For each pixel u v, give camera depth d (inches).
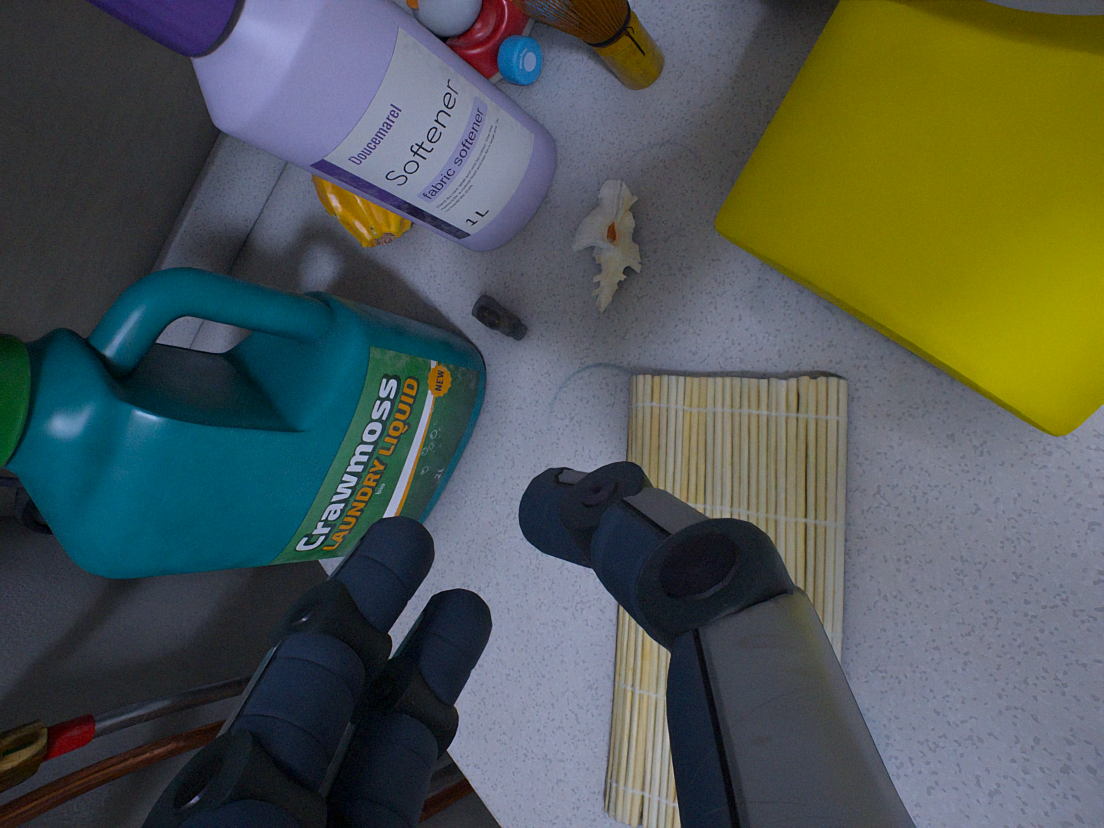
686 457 14.09
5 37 17.59
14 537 24.70
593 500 4.00
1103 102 6.48
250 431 12.29
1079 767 10.56
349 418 13.98
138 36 19.03
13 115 18.41
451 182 15.06
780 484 13.03
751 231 8.75
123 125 20.09
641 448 14.60
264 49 11.01
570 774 14.98
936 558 11.80
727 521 3.17
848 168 7.75
